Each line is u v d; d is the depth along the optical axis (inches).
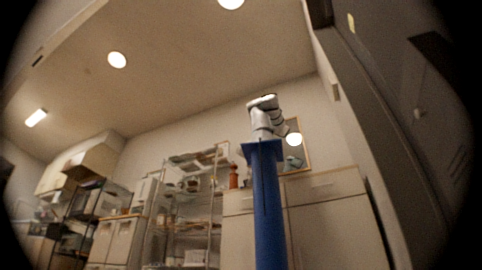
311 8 59.33
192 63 92.43
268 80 99.16
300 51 87.19
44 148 147.28
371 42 36.90
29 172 150.07
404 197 29.21
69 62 90.28
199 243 71.05
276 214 36.15
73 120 122.11
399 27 25.02
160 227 67.11
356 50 47.82
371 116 39.31
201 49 87.16
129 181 108.91
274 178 40.68
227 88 103.15
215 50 87.50
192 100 109.54
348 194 45.61
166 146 111.84
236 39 83.63
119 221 68.97
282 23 78.16
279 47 86.04
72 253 72.73
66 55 87.29
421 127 21.23
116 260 61.42
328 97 82.61
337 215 44.17
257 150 44.85
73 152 134.64
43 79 97.05
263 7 73.68
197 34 82.04
